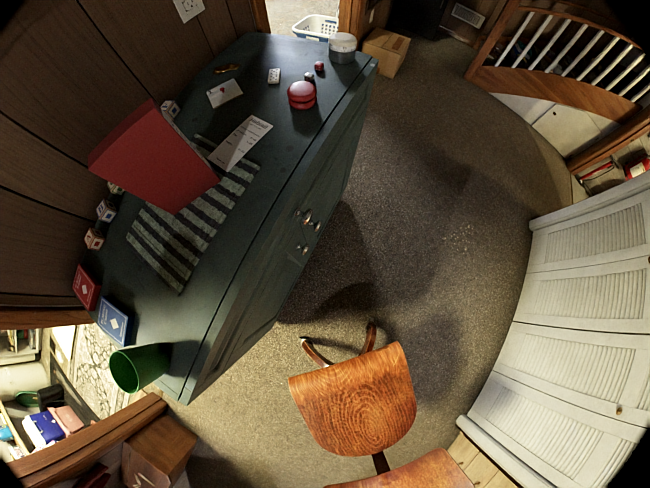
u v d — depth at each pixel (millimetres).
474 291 1119
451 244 1171
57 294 274
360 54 404
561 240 850
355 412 595
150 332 307
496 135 1312
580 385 357
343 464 944
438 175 1248
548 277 879
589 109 664
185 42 315
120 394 1015
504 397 784
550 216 962
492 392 886
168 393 287
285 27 1581
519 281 1114
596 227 573
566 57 672
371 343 895
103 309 295
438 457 371
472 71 1295
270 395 1048
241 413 1025
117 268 328
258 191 345
